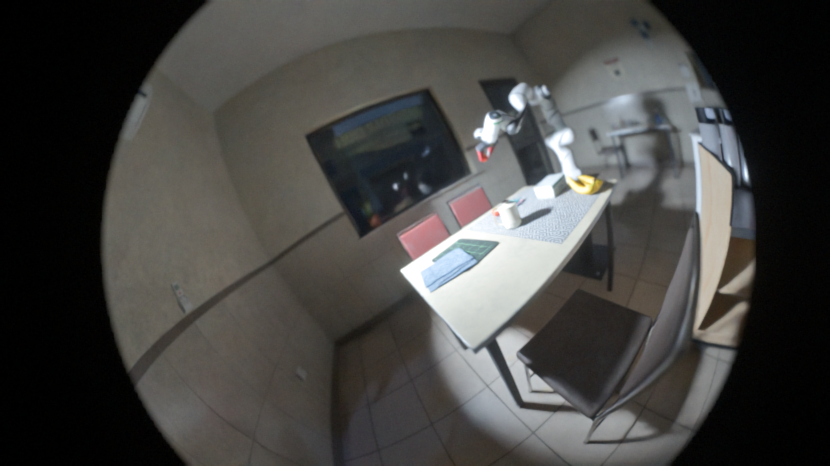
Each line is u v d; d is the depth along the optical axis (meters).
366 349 1.707
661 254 0.760
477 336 0.427
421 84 1.847
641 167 1.807
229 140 1.156
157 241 0.290
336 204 1.748
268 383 0.686
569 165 1.024
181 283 0.417
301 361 1.138
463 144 2.152
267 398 0.596
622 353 0.331
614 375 0.299
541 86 0.803
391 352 1.532
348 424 0.936
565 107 2.535
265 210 1.476
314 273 1.748
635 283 0.808
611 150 1.932
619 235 1.234
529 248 0.637
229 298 0.776
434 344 1.413
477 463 0.499
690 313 0.073
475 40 1.978
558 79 2.240
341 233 1.805
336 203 1.747
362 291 1.957
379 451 0.697
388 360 1.453
